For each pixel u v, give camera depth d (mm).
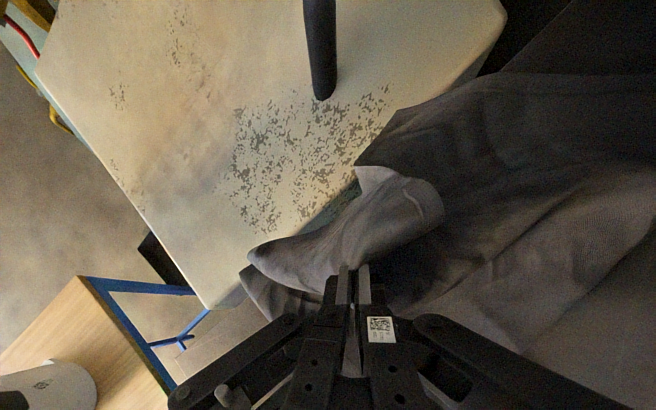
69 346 543
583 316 164
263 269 201
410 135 186
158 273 1215
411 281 151
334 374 70
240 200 309
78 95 362
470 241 155
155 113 332
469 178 168
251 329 234
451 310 179
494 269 170
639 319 160
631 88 151
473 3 233
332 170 272
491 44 237
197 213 329
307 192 282
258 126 293
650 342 160
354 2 256
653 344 160
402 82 248
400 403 59
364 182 171
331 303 105
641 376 162
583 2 158
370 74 255
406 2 245
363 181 173
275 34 279
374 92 255
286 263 174
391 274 152
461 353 68
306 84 273
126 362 503
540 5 292
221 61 298
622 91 152
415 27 244
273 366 101
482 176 165
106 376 522
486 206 156
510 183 154
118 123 350
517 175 154
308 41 225
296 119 279
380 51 252
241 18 288
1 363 600
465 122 170
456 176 172
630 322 160
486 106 167
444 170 175
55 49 363
